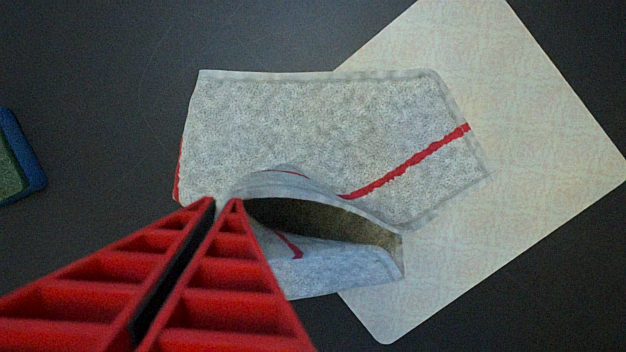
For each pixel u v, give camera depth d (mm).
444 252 373
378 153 346
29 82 388
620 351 375
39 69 385
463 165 358
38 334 72
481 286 378
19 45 384
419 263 376
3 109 382
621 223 361
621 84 346
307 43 363
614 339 374
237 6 363
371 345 394
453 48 350
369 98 357
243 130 370
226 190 365
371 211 336
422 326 387
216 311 85
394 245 372
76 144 392
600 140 349
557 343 379
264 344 72
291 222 362
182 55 373
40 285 84
